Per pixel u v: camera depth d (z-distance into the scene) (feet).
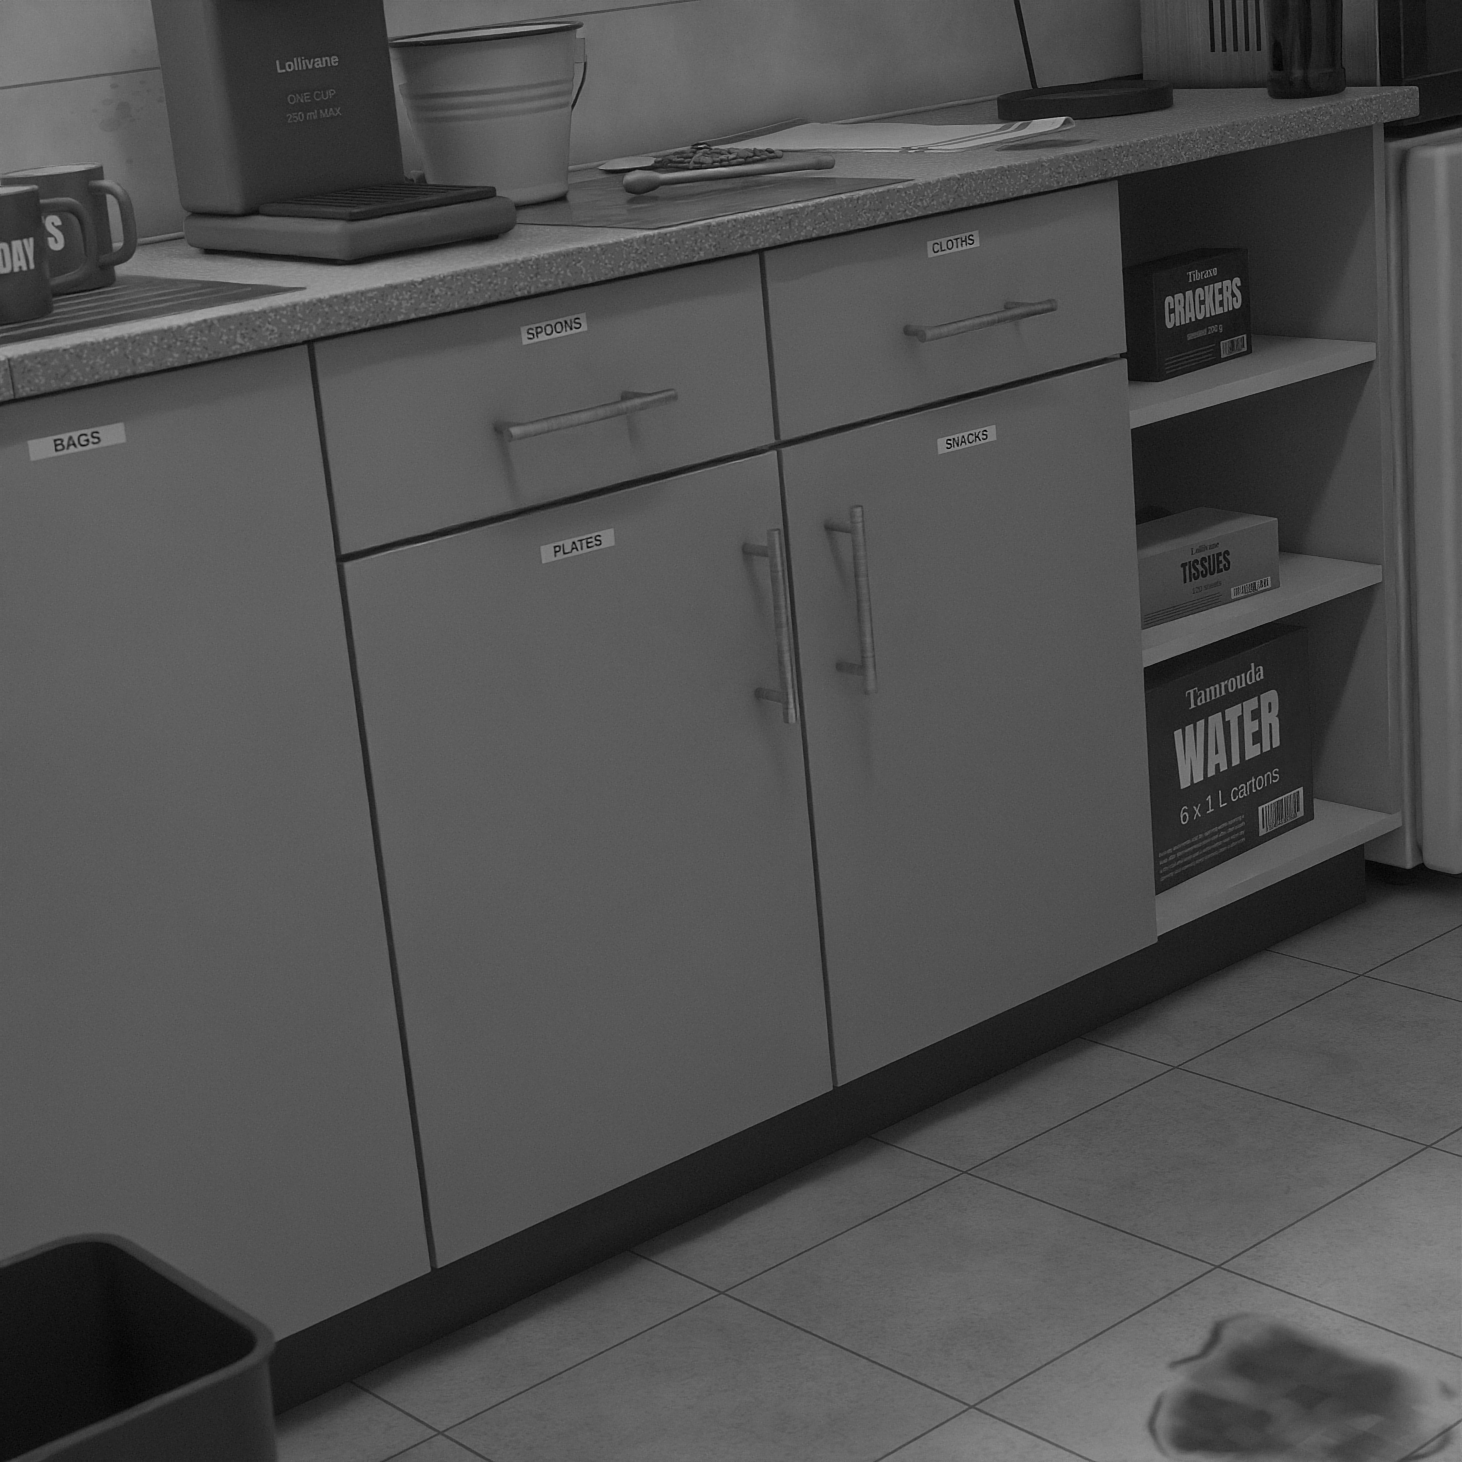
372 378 7.105
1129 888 9.345
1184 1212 8.361
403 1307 7.931
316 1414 7.694
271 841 7.122
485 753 7.519
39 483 6.554
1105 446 8.932
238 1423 4.852
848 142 9.432
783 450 8.045
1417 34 9.805
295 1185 7.334
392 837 7.364
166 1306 5.209
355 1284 7.511
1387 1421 7.165
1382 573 10.114
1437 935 10.247
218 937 7.063
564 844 7.745
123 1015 6.920
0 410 6.462
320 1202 7.394
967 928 8.860
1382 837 10.623
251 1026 7.169
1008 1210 8.477
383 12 7.974
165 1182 7.073
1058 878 9.105
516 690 7.554
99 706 6.745
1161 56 10.550
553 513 7.544
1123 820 9.272
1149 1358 7.574
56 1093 6.832
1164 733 9.684
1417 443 10.053
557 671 7.635
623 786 7.850
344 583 7.156
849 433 8.202
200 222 7.975
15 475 6.511
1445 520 10.053
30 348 6.473
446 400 7.262
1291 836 10.238
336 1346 7.799
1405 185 9.864
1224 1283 7.929
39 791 6.676
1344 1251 8.043
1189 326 9.606
